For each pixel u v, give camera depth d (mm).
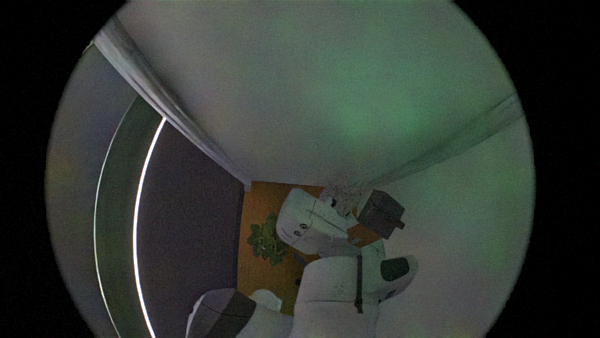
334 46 88
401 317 193
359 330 56
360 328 58
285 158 390
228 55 101
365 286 84
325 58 105
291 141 295
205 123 232
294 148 326
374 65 97
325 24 66
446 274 128
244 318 91
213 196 1412
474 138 87
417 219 266
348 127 221
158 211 1348
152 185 1429
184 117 189
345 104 169
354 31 66
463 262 97
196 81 130
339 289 87
